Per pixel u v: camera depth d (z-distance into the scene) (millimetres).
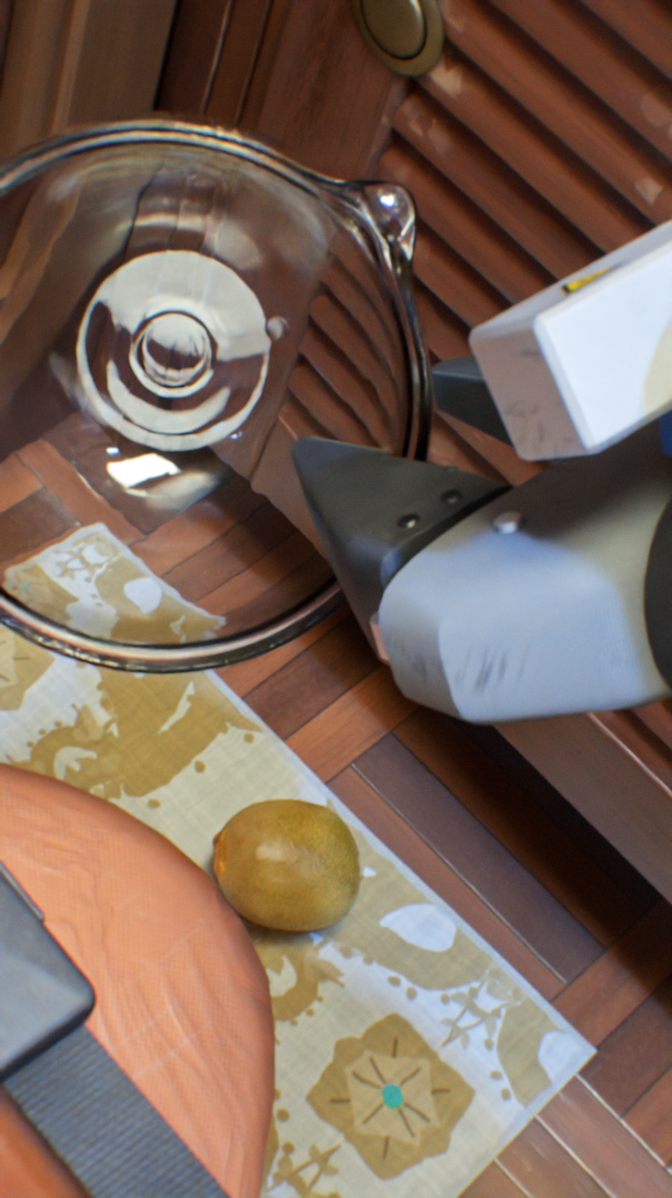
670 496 425
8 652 905
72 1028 484
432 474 484
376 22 686
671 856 807
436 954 880
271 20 753
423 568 446
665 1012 891
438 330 751
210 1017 568
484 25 666
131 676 913
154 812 884
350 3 694
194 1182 473
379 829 904
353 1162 829
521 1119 853
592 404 388
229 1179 552
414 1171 832
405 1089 848
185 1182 472
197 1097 556
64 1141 473
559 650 433
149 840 597
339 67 713
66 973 486
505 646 435
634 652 433
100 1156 472
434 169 718
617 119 652
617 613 429
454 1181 834
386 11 681
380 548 460
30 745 886
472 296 732
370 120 716
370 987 866
